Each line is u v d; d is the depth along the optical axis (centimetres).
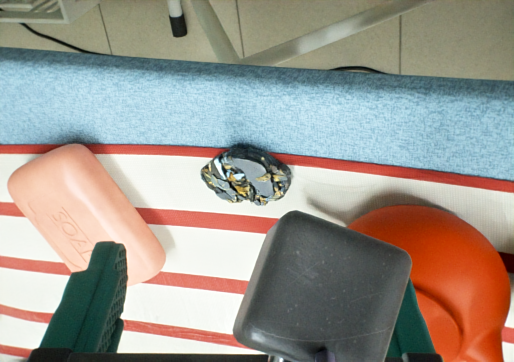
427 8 119.8
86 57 38.9
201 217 40.4
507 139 30.8
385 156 33.6
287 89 33.8
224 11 134.2
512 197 32.2
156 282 45.4
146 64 37.4
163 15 139.7
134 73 37.0
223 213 39.5
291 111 34.0
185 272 43.7
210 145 37.1
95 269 26.1
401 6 95.6
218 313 44.9
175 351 49.0
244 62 85.8
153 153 38.8
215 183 37.1
